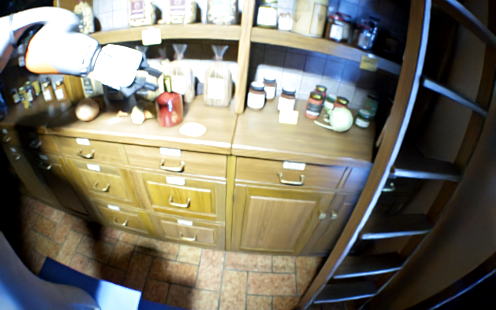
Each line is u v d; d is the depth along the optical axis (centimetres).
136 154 73.0
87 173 82.6
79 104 62.4
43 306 14.7
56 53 27.5
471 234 45.8
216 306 96.4
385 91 97.3
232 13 62.8
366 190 55.5
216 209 90.6
